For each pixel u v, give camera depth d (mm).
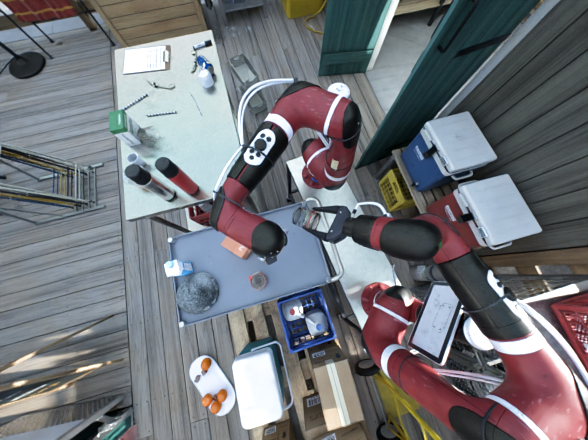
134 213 1058
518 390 387
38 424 1345
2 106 2318
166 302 1754
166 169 833
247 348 1398
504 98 1176
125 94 1261
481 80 1263
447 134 1251
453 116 1285
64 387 1534
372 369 1445
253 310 1596
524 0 908
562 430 337
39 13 2156
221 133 1179
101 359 1647
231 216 455
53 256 1868
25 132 2224
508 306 412
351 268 1140
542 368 380
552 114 1007
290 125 526
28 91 2371
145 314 1732
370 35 1996
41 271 1834
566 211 1049
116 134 1064
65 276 1821
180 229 1482
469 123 1270
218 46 2523
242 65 2120
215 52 1343
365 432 1130
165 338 1682
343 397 1063
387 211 1945
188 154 1146
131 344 1673
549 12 932
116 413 1510
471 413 388
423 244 383
